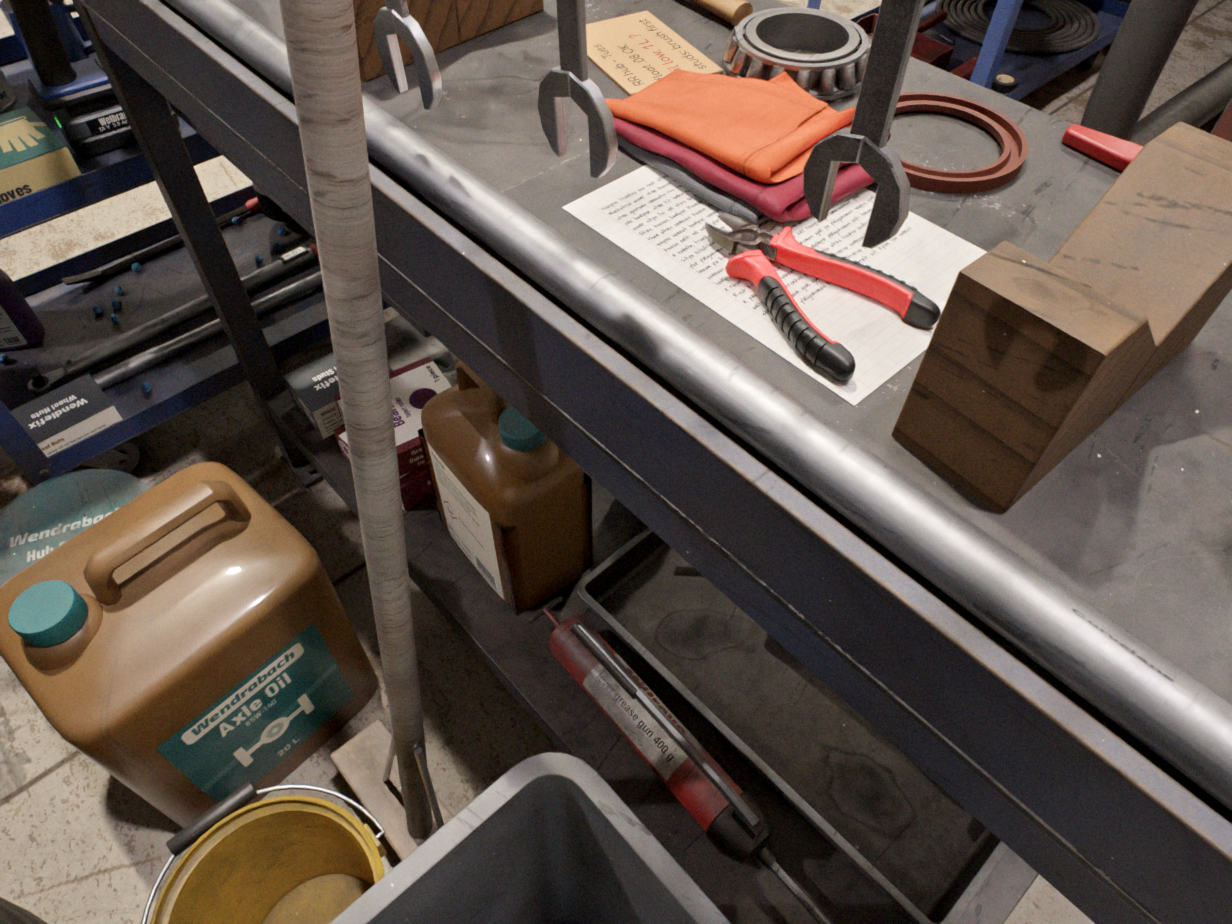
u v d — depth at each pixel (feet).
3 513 3.569
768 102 2.040
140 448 4.431
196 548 2.882
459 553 3.555
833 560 1.103
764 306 1.684
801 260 1.717
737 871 2.772
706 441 1.200
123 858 3.299
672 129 1.924
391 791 3.135
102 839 3.343
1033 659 1.153
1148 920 1.001
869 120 0.909
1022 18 7.186
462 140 2.079
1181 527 1.350
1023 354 1.178
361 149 1.207
